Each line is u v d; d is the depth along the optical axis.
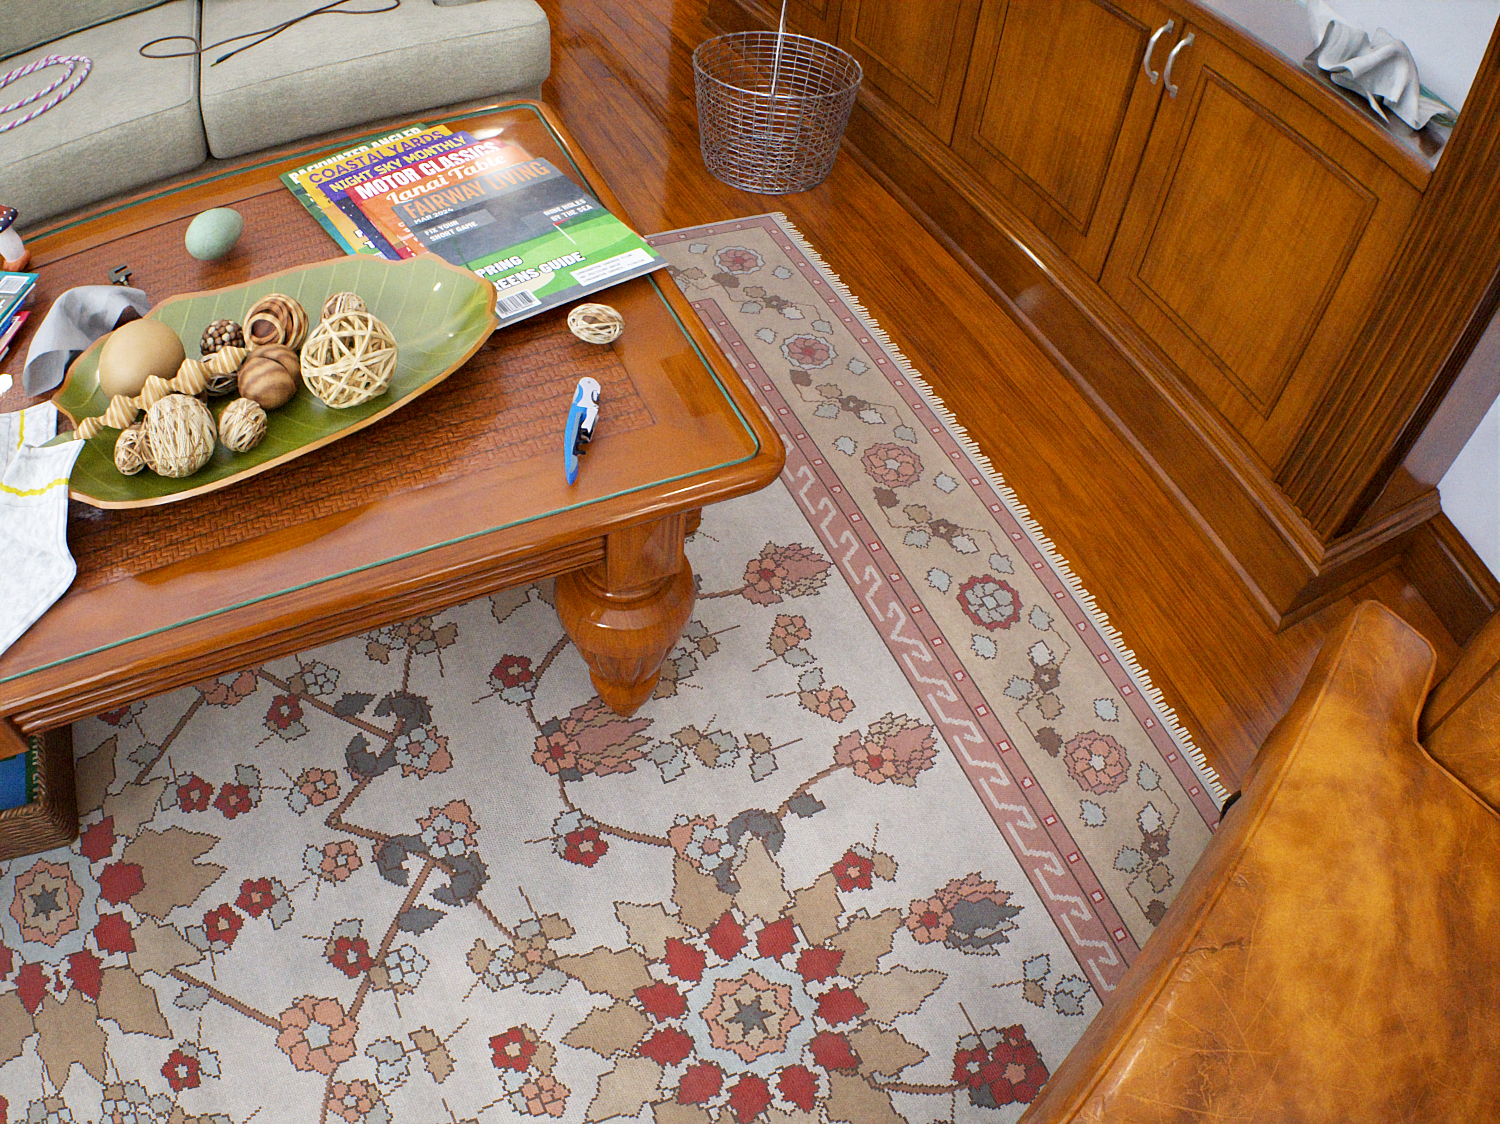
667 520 0.964
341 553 0.817
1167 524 1.609
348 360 0.831
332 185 1.132
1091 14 1.461
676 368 0.979
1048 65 1.609
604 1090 1.024
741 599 1.448
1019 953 1.152
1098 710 1.373
